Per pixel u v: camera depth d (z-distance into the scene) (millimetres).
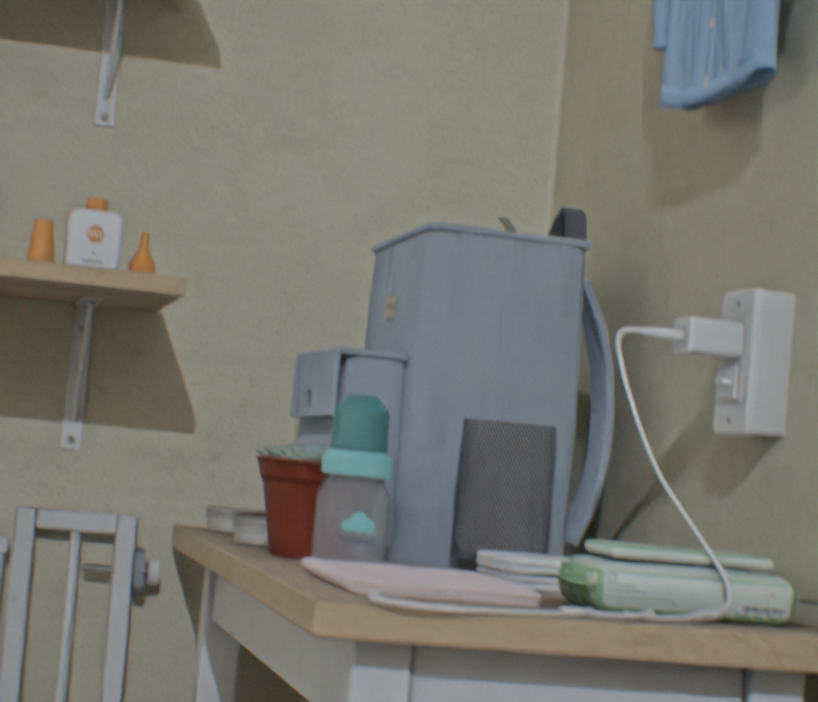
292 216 2172
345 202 2187
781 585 1376
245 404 2152
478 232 1781
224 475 2143
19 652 2037
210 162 2153
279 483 1664
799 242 1546
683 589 1354
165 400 2131
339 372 1810
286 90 2176
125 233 2127
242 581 1556
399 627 1245
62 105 2116
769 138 1629
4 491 2086
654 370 1845
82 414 2106
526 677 1309
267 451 1673
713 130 1759
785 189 1584
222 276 2151
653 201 1899
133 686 2111
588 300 1854
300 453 1657
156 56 2143
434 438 1763
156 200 2137
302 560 1517
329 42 2190
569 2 2256
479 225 2224
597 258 2054
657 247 1873
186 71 2150
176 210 2142
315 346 2173
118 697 2054
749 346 1535
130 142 2132
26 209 2103
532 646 1266
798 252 1546
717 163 1741
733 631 1301
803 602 1380
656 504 1802
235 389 2150
